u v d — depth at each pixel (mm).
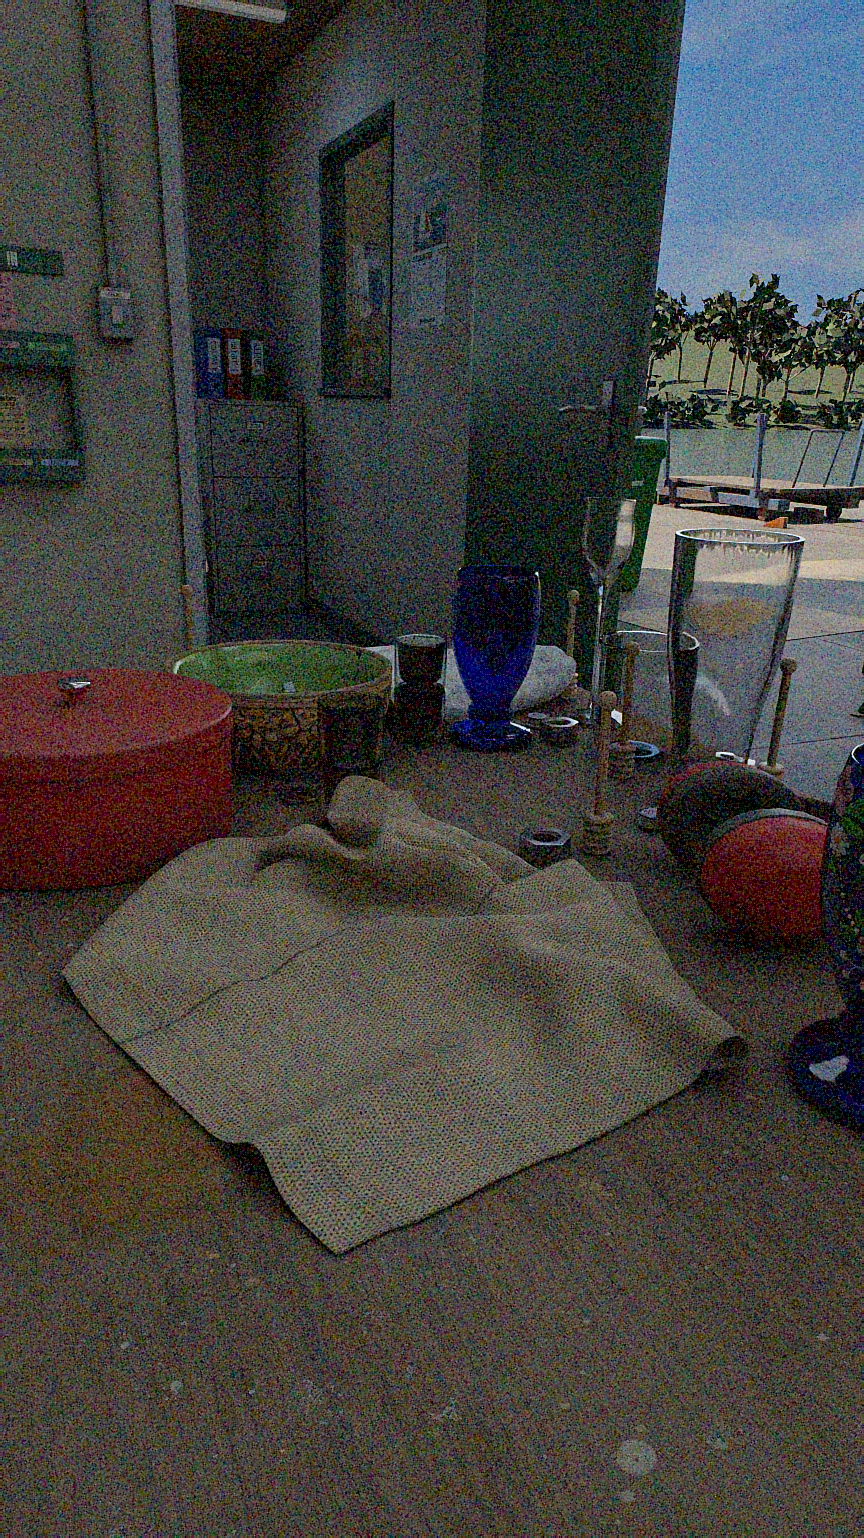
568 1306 335
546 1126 413
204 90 4853
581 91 2248
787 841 534
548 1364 315
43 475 2498
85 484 2605
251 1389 305
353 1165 388
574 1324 328
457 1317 329
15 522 2569
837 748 3309
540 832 668
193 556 2752
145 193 2454
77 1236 357
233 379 4952
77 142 2370
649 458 5766
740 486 10512
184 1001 484
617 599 2366
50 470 2500
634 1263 352
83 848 595
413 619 3927
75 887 602
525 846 655
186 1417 296
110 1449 287
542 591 2636
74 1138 404
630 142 2098
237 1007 478
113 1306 331
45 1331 322
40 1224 362
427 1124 411
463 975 505
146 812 607
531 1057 456
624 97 2104
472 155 3095
